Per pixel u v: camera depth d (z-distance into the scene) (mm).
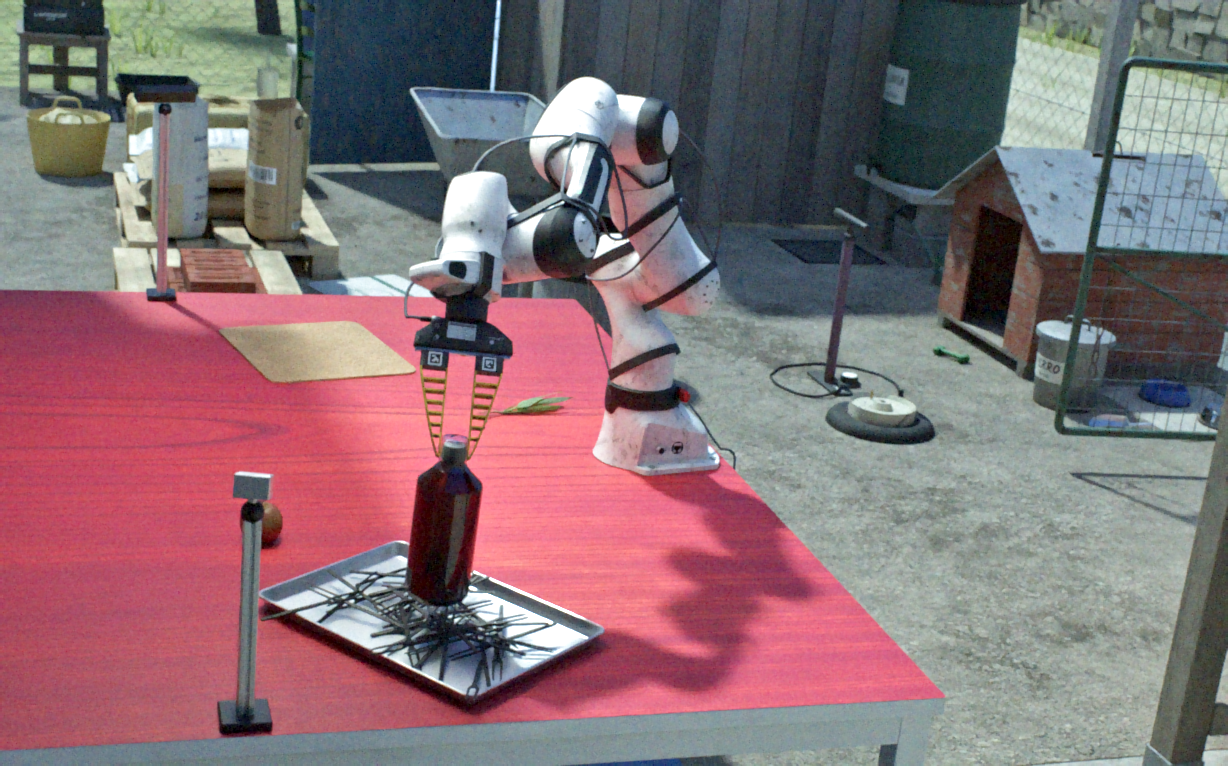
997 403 6253
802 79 8423
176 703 2139
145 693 2154
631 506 2891
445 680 2259
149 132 7504
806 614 2560
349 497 2809
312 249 6862
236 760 2099
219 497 2757
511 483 2936
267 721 2096
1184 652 3630
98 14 9715
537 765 2220
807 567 2724
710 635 2463
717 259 7895
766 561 2730
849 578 4652
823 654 2441
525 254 2409
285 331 3603
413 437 3099
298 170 6805
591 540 2741
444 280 2323
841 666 2411
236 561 2540
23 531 2566
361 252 7390
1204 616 3573
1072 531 5136
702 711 2253
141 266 6321
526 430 3191
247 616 2069
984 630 4425
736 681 2338
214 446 2963
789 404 6008
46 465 2812
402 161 9052
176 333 3532
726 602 2572
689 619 2505
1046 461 5707
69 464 2825
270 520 2585
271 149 6718
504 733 2180
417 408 3246
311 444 3017
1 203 7580
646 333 3014
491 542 2695
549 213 2399
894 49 8029
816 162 8587
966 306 7208
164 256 3725
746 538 2810
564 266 2395
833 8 8353
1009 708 4036
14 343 3373
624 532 2784
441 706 2196
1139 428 6139
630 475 3026
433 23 8901
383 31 8773
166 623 2335
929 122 7936
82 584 2421
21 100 9721
